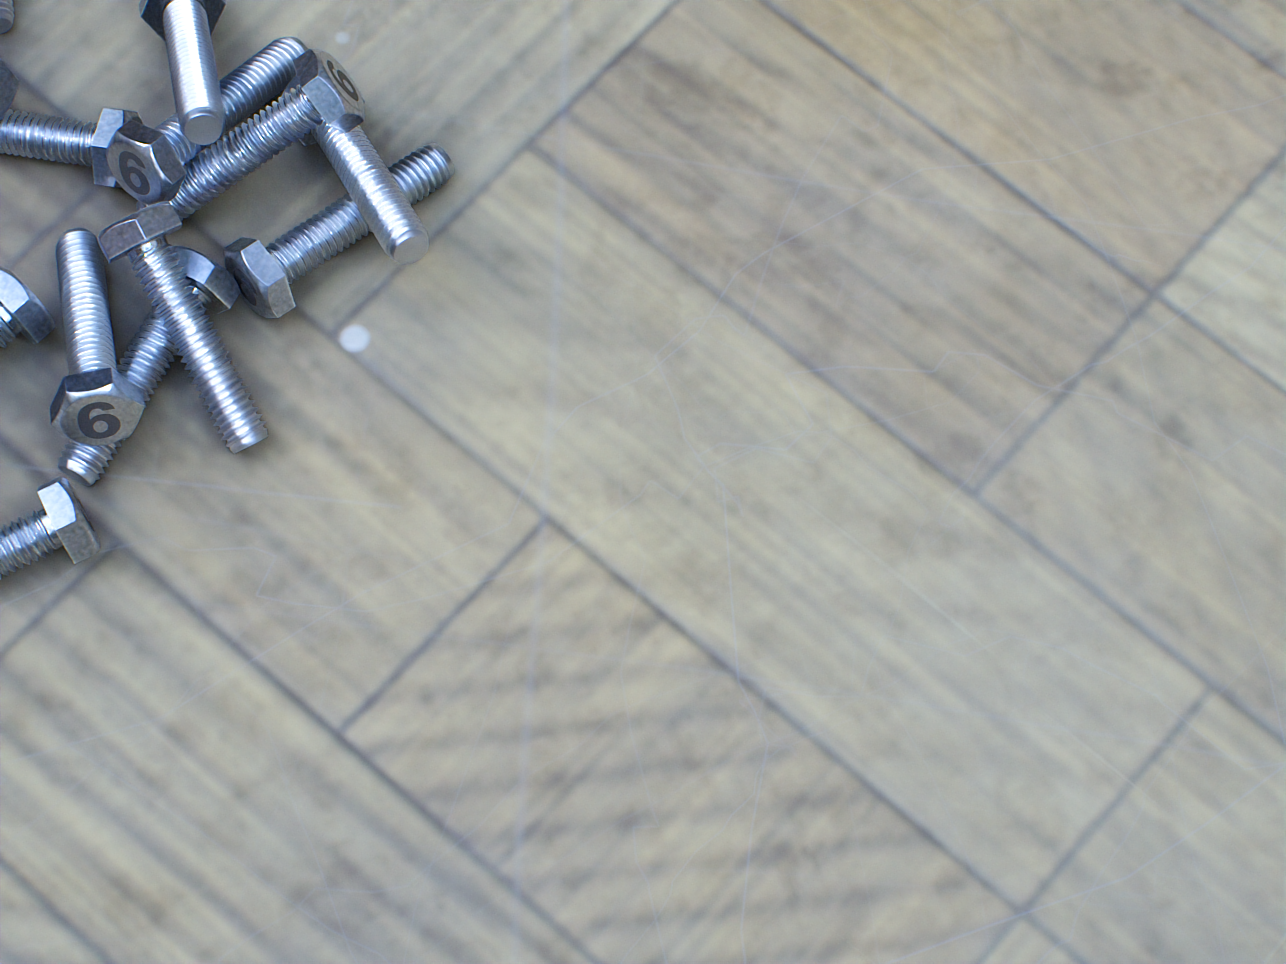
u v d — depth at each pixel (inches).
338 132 14.11
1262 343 14.18
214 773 13.21
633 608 13.57
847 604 13.59
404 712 13.34
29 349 14.06
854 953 12.92
